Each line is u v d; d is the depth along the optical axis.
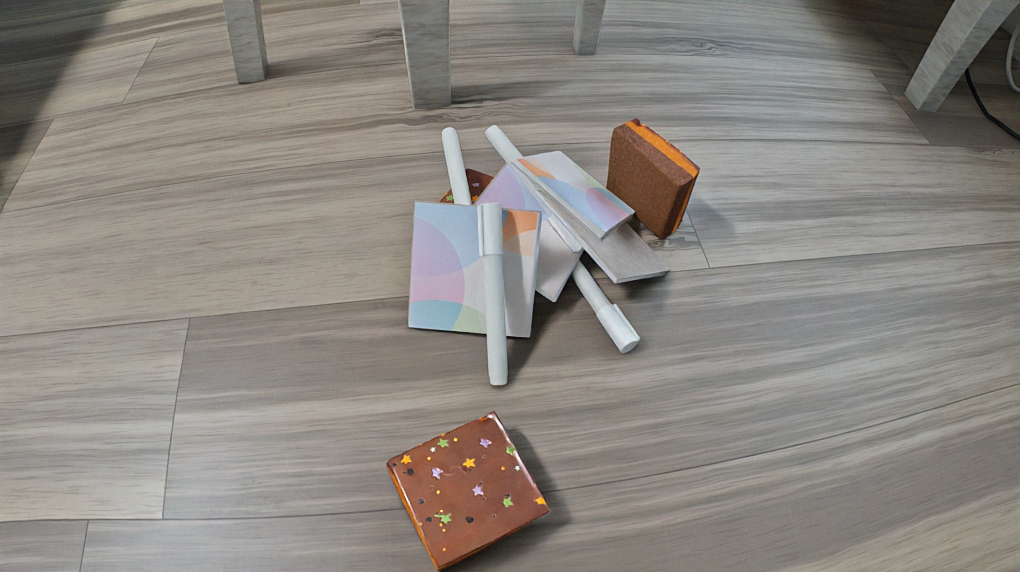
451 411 0.412
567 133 0.594
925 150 0.635
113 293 0.456
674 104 0.636
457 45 0.688
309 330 0.445
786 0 0.851
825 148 0.612
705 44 0.726
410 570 0.346
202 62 0.669
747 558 0.354
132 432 0.384
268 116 0.599
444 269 0.435
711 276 0.493
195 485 0.366
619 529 0.367
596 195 0.497
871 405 0.423
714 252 0.509
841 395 0.429
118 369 0.413
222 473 0.373
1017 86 0.783
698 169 0.456
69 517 0.340
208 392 0.409
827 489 0.383
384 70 0.652
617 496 0.380
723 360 0.445
